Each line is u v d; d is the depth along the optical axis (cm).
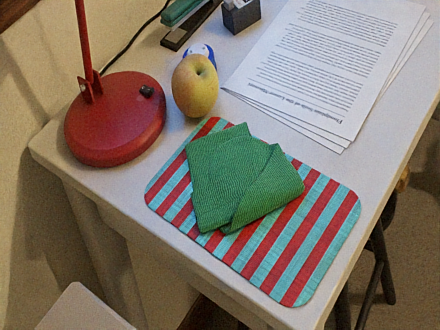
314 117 78.3
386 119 76.5
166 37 94.3
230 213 69.0
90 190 77.3
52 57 86.4
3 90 80.8
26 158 87.5
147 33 97.3
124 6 96.1
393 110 77.3
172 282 133.1
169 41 93.6
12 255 90.4
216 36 93.7
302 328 60.1
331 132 76.1
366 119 77.1
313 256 65.0
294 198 69.7
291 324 60.5
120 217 75.2
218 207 70.0
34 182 90.1
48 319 69.7
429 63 81.9
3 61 79.5
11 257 90.3
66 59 88.8
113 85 85.8
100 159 77.9
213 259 67.1
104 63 95.8
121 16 96.1
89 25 90.8
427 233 156.6
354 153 73.7
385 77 81.0
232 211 69.1
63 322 69.1
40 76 85.5
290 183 69.7
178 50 93.0
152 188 75.2
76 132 80.9
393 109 77.4
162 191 74.6
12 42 79.9
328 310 62.2
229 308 77.4
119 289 101.5
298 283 63.2
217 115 82.1
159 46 94.5
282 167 71.7
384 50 84.5
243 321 76.6
